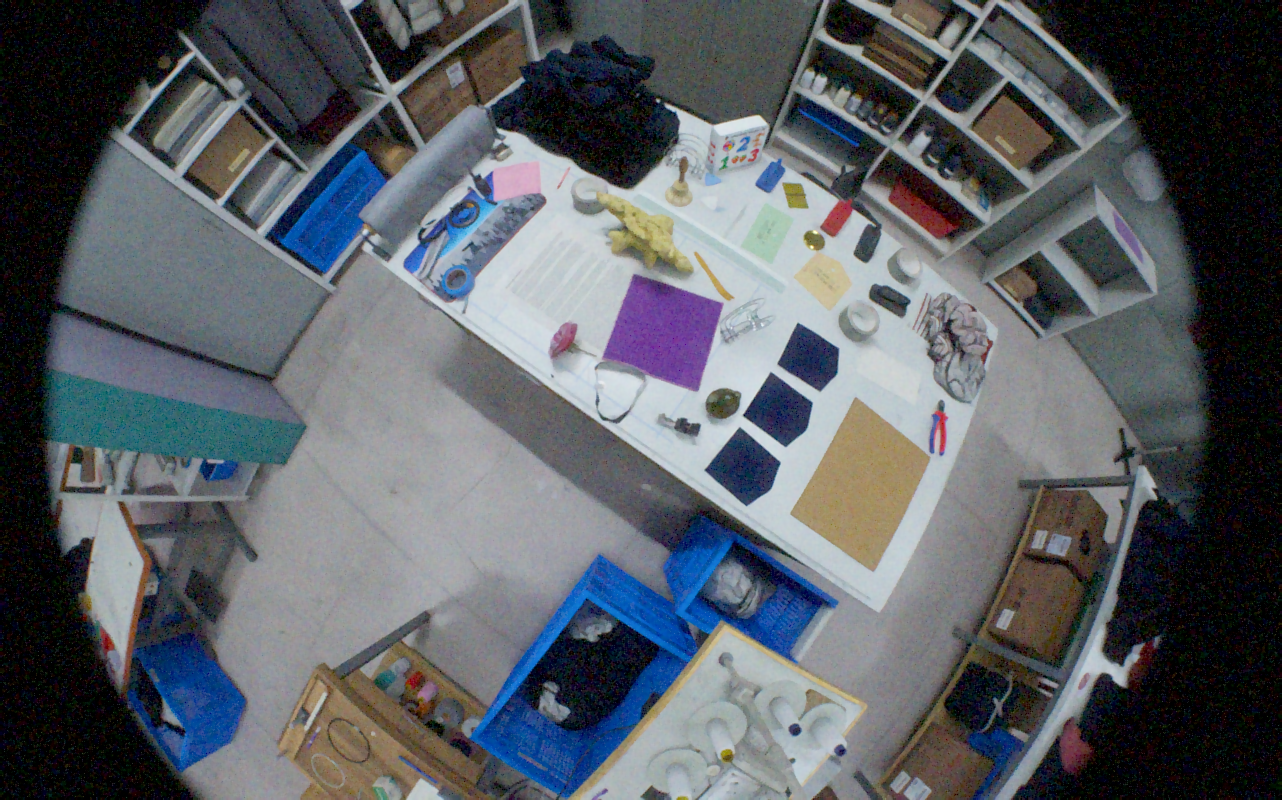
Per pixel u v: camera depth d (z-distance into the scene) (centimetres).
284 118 98.8
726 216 103.6
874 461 91.4
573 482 169.8
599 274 100.3
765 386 94.8
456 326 182.6
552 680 126.4
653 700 96.4
